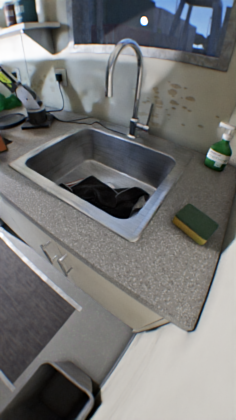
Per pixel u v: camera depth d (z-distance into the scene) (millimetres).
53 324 990
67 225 418
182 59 493
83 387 508
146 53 543
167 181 535
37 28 603
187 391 164
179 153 653
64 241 388
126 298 525
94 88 769
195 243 390
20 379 759
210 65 457
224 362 145
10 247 1344
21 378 763
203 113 572
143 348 537
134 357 567
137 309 538
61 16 599
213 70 466
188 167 595
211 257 365
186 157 635
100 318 1029
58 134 745
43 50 772
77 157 838
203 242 374
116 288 516
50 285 1158
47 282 1171
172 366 253
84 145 836
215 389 127
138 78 555
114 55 402
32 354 861
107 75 430
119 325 1003
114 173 832
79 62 718
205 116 574
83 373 772
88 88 787
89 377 775
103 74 697
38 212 443
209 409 111
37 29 616
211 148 556
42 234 667
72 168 841
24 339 913
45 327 973
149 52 535
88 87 783
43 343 910
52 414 626
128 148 730
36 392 667
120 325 1003
